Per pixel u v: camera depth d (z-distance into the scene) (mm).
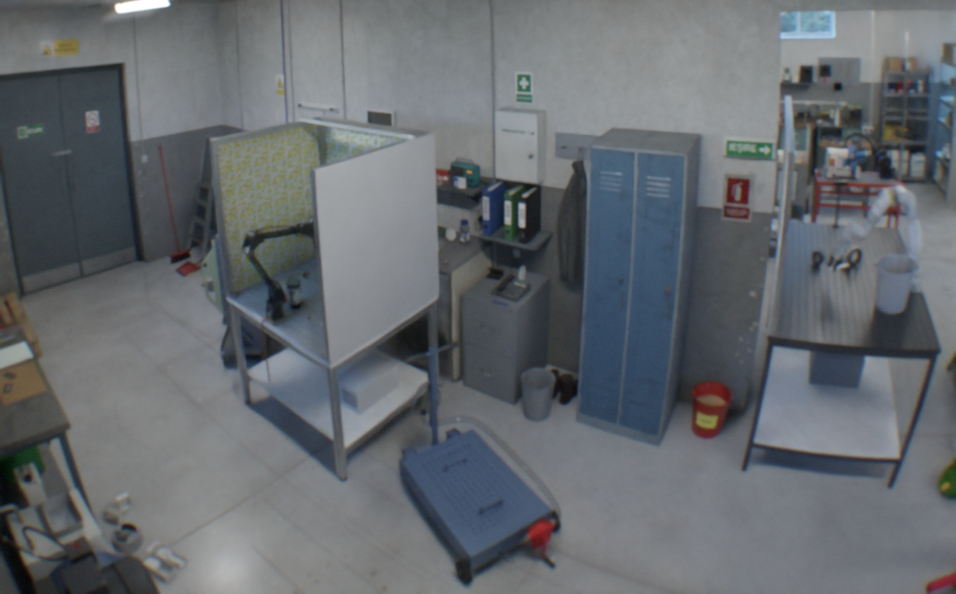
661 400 2806
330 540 2339
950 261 3688
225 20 6543
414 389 3364
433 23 4445
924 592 948
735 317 2952
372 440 3165
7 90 4679
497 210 3942
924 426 2027
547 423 3212
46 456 2386
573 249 3589
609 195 3032
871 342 2003
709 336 3063
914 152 5977
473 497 2449
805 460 2288
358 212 2918
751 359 2866
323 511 2547
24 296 4639
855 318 2251
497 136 3930
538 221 3840
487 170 4177
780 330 2382
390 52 4768
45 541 1498
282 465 2905
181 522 2340
